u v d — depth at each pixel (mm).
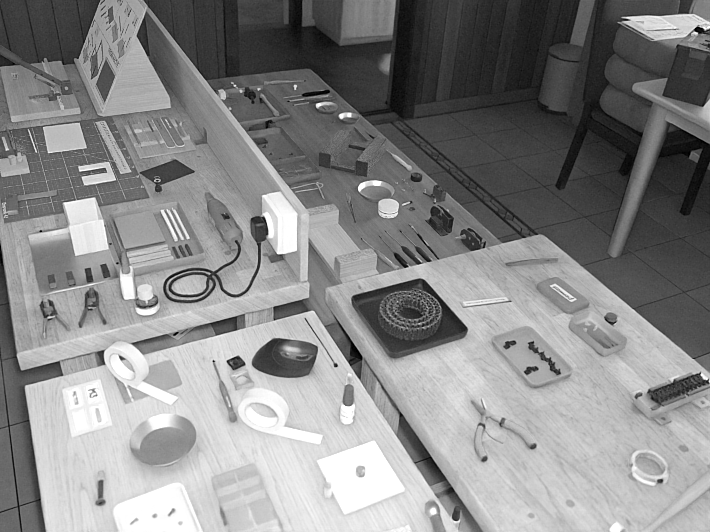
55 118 1873
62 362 1332
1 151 1665
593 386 1179
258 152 1454
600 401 1152
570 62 3997
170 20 3147
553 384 1177
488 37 3969
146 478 1041
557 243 3071
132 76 1873
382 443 1119
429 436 1079
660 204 3400
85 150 1734
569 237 3116
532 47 4150
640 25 2855
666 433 1104
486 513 970
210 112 1711
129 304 1280
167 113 1938
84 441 1089
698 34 2510
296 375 1219
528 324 1299
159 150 1754
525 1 3942
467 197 3348
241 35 5012
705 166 3176
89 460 1061
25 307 1257
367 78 4491
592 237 3126
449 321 1288
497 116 4129
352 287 1358
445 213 1725
